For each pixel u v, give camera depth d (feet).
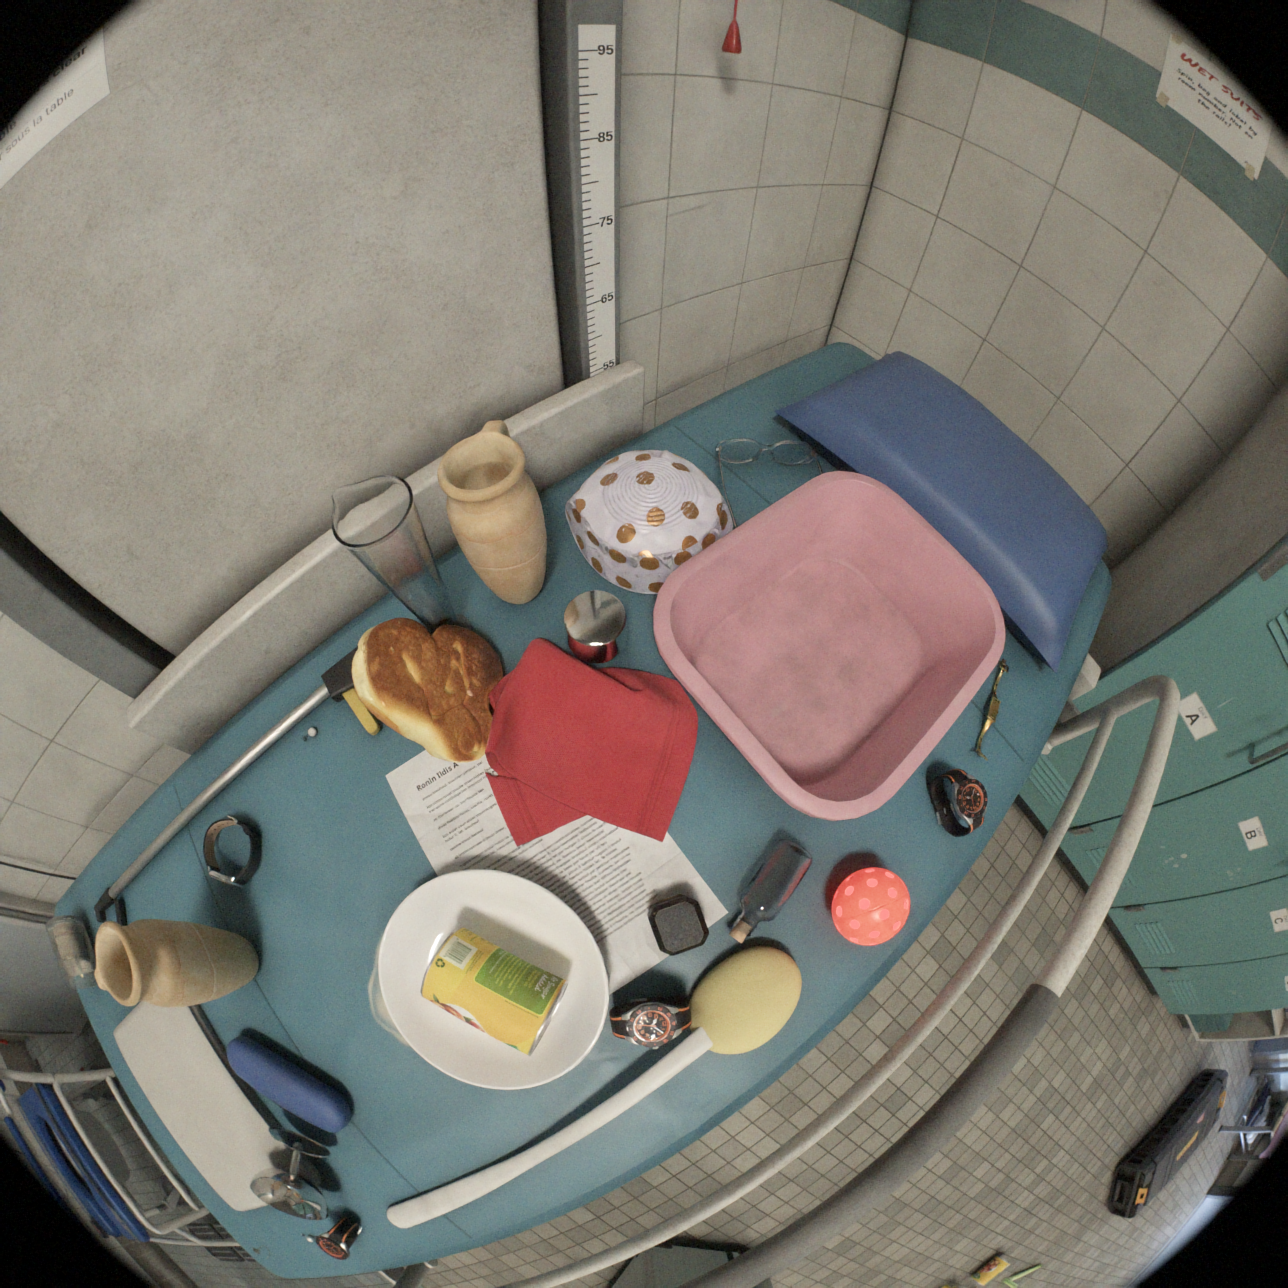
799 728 1.641
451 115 0.794
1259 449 1.048
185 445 0.990
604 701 1.572
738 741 1.267
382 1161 0.906
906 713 1.546
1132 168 0.884
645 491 1.720
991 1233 1.289
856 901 1.228
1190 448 1.696
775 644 1.772
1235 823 1.237
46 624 0.798
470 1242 0.765
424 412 1.593
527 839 1.469
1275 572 0.811
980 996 2.580
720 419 2.288
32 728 1.096
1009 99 1.155
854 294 3.234
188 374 0.861
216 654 1.399
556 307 1.624
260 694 1.640
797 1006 1.256
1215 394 1.337
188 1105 0.759
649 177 1.666
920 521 1.609
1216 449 1.511
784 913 1.392
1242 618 1.038
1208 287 0.975
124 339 0.630
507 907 1.344
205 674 1.405
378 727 1.571
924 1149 0.591
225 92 0.334
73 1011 1.492
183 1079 0.816
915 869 1.441
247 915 1.265
